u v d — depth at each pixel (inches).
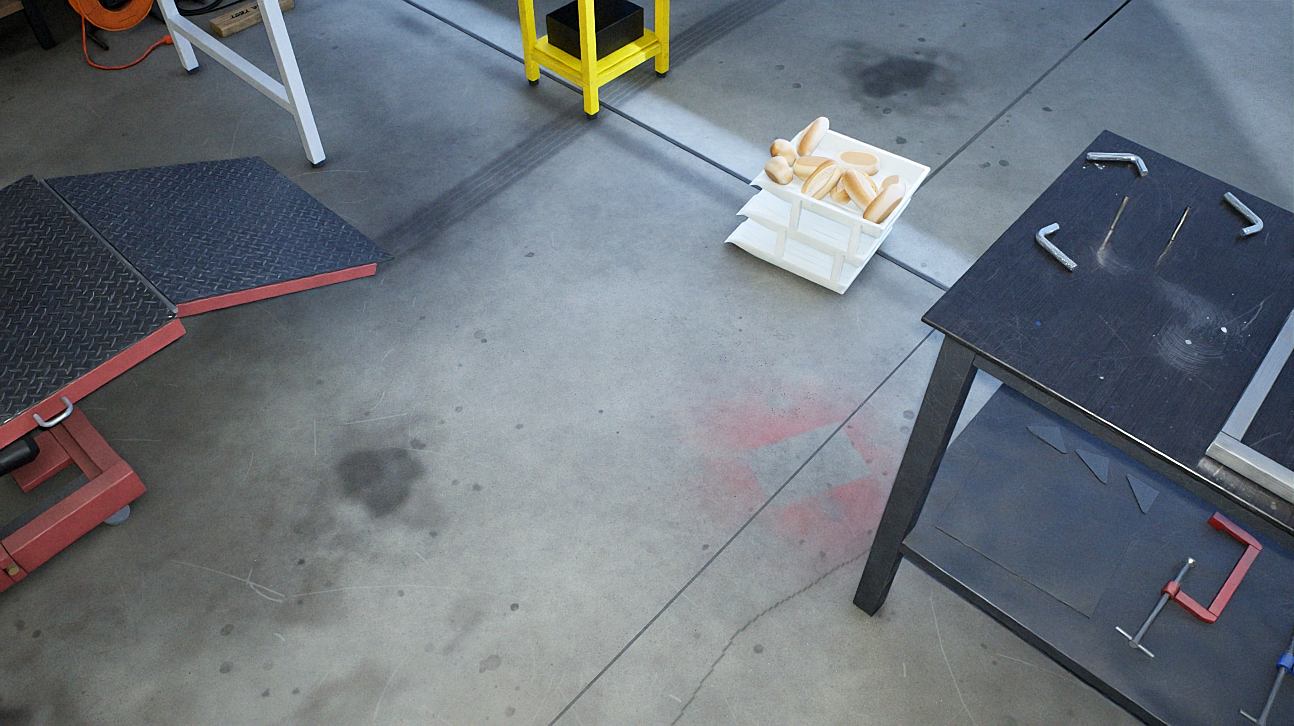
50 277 75.42
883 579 71.95
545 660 74.22
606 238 106.29
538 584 78.53
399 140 118.38
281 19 100.61
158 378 93.10
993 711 71.37
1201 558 66.53
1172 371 49.07
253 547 80.74
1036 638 63.11
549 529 81.95
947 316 51.67
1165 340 50.50
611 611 76.95
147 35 135.71
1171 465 47.29
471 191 111.75
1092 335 50.74
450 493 84.35
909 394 91.61
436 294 100.61
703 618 76.53
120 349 70.29
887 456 86.87
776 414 90.07
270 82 111.72
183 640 75.15
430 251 104.99
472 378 93.04
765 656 74.40
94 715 71.06
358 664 73.95
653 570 79.37
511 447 87.63
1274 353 48.55
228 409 90.55
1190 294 52.78
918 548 67.27
